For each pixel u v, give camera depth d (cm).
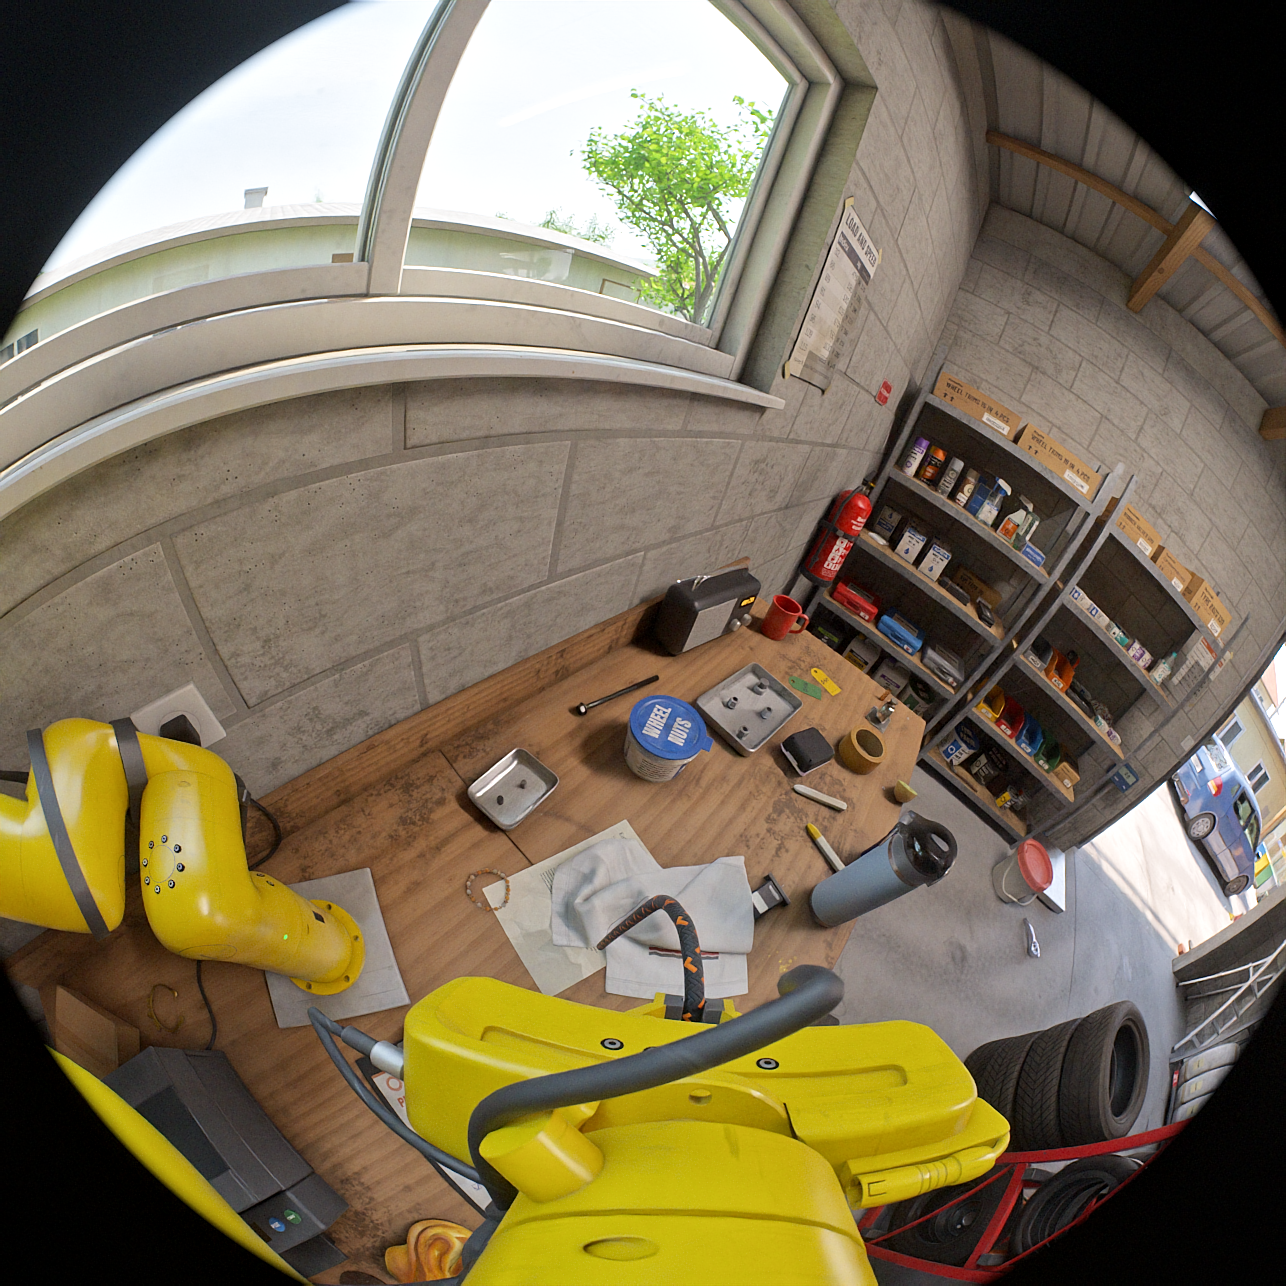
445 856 49.2
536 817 57.6
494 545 48.7
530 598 60.3
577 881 51.6
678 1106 7.0
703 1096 7.5
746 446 79.6
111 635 15.7
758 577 143.4
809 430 98.3
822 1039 10.7
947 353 149.0
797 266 54.7
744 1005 43.3
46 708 10.0
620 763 68.5
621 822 60.6
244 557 24.8
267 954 19.4
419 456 33.8
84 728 11.1
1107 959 119.3
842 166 36.8
